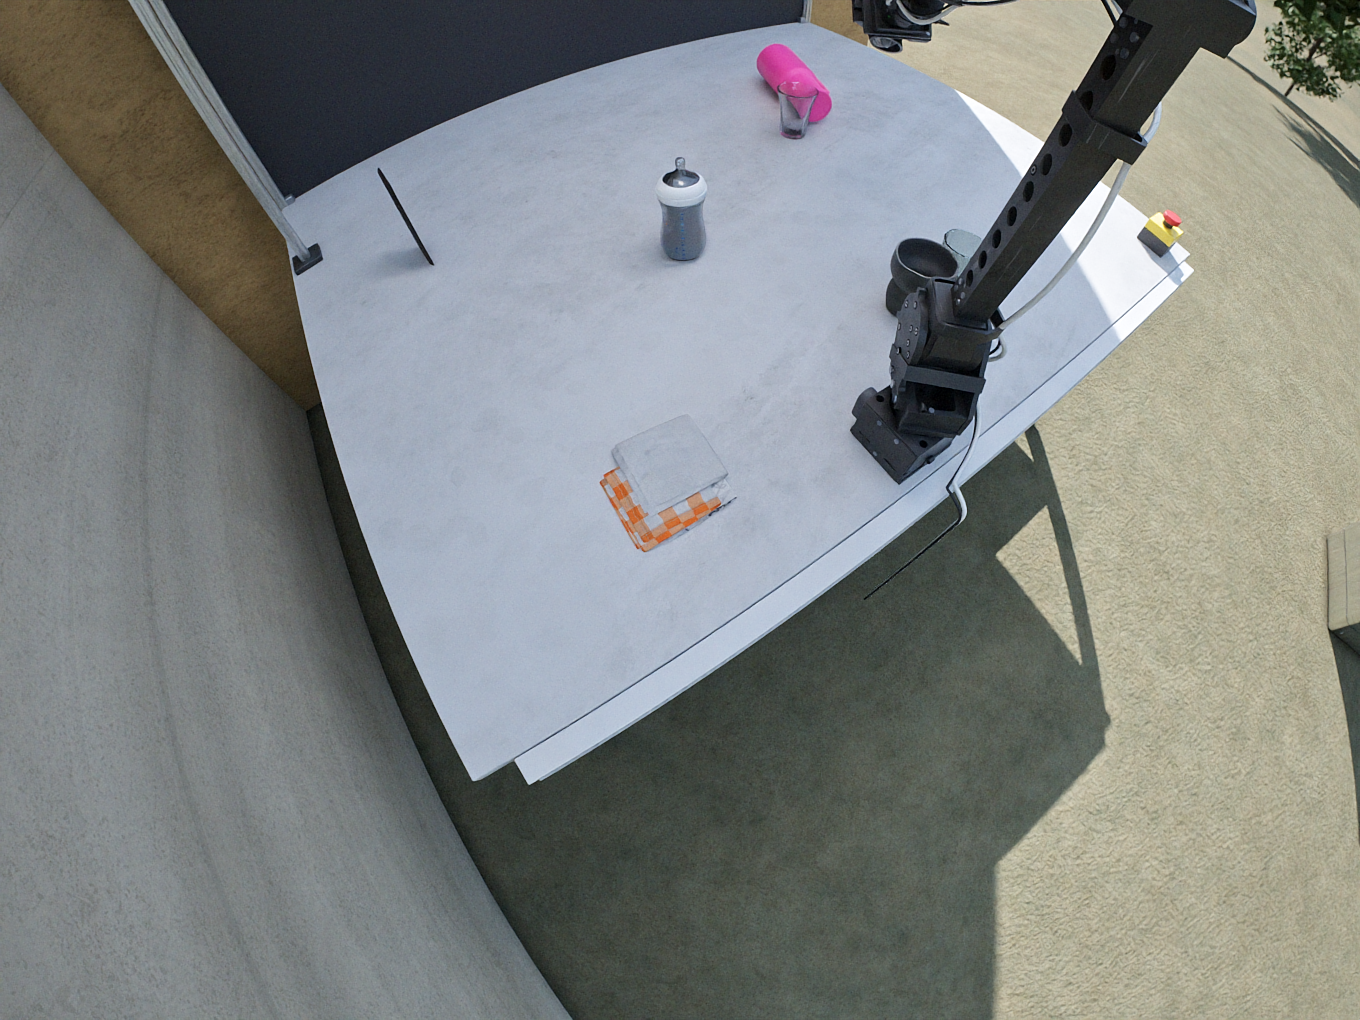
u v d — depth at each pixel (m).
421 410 0.647
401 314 0.726
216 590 0.737
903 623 1.222
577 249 0.761
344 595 1.225
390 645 1.239
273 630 0.850
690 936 0.947
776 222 0.774
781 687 1.175
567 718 0.489
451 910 0.818
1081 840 0.960
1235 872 0.838
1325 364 1.570
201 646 0.634
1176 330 1.619
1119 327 0.684
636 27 1.043
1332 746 0.919
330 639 1.043
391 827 0.837
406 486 0.601
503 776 1.106
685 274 0.727
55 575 0.407
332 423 0.648
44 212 0.508
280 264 1.135
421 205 0.851
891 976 0.876
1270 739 0.976
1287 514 1.267
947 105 0.982
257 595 0.855
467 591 0.545
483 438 0.624
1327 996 0.559
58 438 0.479
